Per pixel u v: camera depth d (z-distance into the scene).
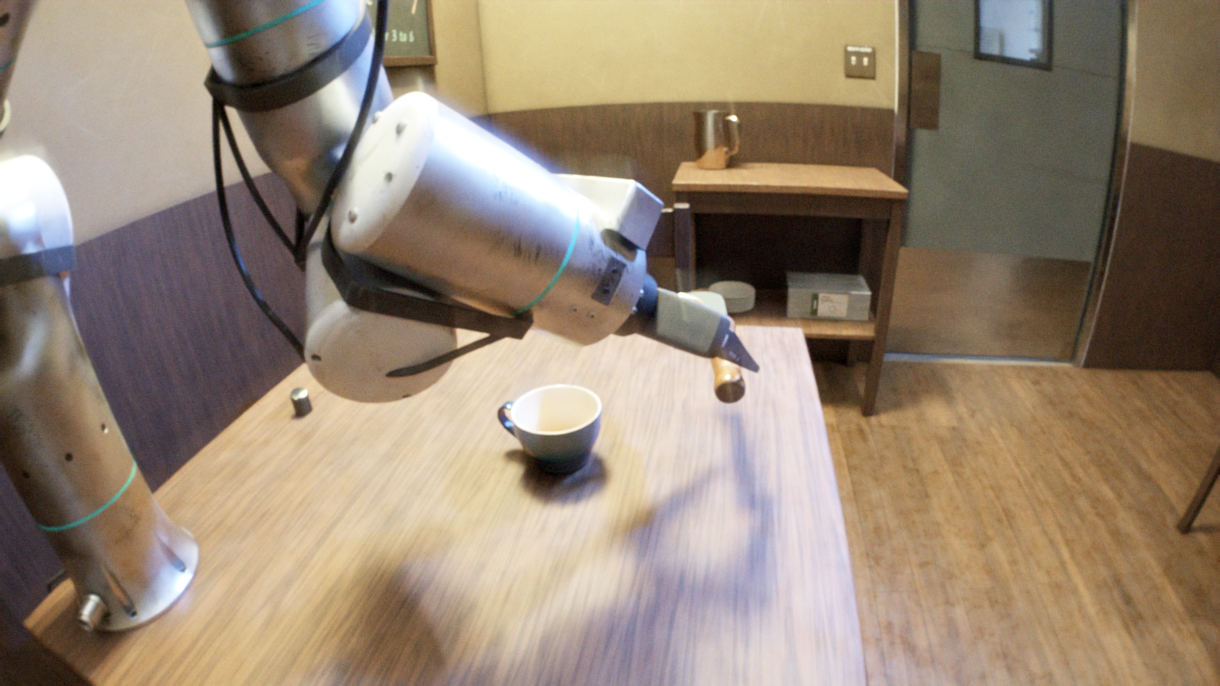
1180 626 0.860
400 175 0.257
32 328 0.303
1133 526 1.204
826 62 1.814
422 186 0.264
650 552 0.488
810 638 0.385
